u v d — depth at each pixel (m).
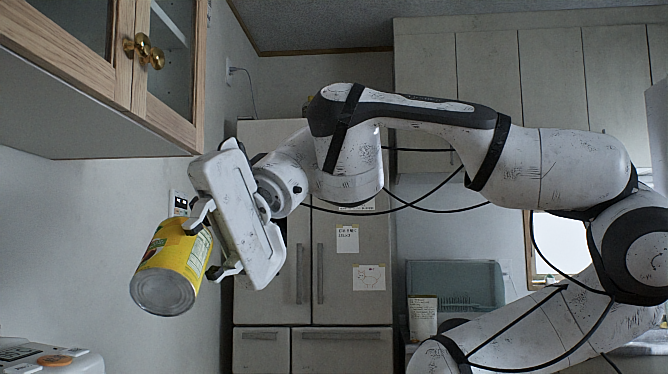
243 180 0.671
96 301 1.203
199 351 1.886
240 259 0.672
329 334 1.999
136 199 1.415
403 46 2.522
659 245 0.571
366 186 0.728
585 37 2.450
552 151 0.636
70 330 1.099
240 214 0.663
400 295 2.708
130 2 0.728
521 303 0.738
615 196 0.639
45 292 1.019
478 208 2.736
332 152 0.697
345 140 0.685
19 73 0.568
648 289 0.594
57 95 0.644
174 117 0.880
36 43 0.523
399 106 0.666
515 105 2.433
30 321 0.974
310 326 2.064
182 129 0.915
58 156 1.012
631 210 0.608
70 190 1.110
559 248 2.777
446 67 2.488
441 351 0.701
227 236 0.672
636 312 0.654
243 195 0.671
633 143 2.361
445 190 2.765
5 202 0.915
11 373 0.460
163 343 1.572
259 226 0.699
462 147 0.658
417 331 2.161
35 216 0.994
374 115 0.670
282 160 0.727
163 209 1.593
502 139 0.645
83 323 1.148
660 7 2.449
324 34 2.747
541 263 2.774
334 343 2.026
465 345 0.711
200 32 1.021
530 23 2.493
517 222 2.708
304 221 2.105
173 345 1.649
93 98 0.663
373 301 2.035
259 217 0.695
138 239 1.422
